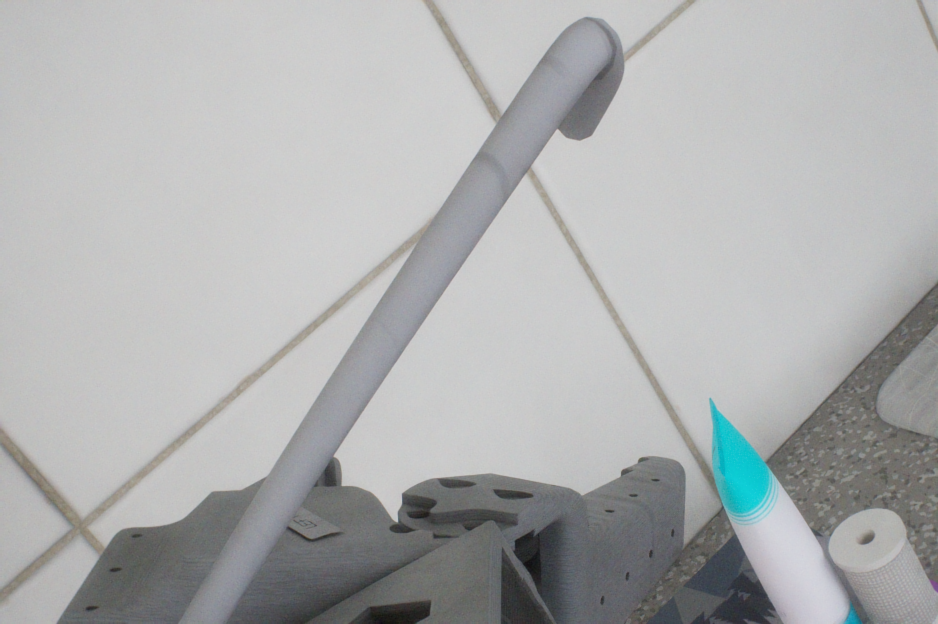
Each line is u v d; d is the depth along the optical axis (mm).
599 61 112
